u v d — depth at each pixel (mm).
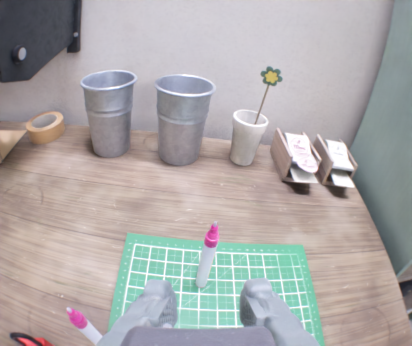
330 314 322
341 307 331
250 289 134
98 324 276
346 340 281
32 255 333
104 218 426
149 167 553
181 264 377
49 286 301
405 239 404
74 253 358
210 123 700
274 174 590
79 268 340
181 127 506
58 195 447
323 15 504
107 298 312
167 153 555
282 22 528
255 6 508
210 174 561
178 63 600
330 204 530
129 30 545
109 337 88
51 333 243
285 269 387
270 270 384
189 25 542
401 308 313
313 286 365
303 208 511
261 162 621
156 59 593
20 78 358
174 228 434
